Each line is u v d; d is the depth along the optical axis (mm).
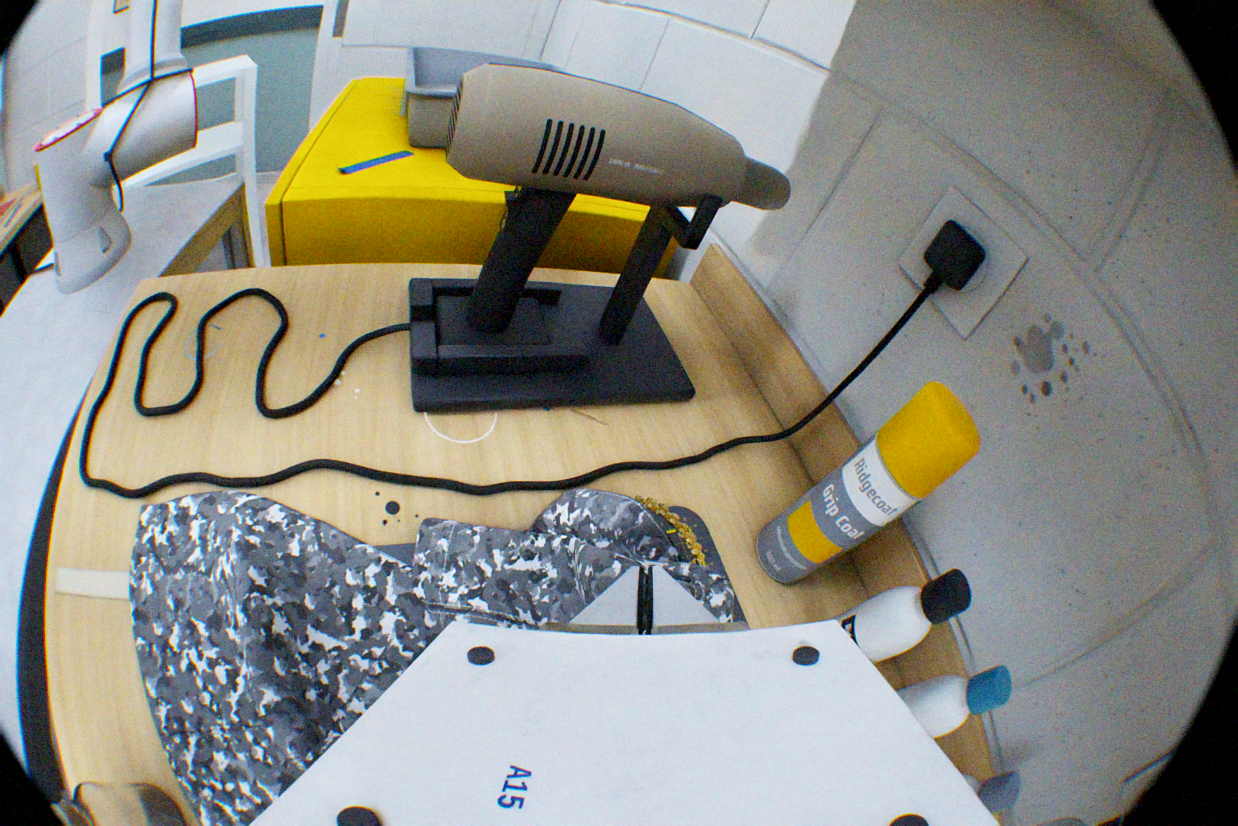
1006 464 212
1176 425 78
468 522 255
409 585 212
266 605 154
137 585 133
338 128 450
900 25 220
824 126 332
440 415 296
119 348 209
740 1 383
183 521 175
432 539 227
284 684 131
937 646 233
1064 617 144
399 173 402
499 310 311
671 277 584
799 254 392
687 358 425
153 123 256
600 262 517
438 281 339
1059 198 150
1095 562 131
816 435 367
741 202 301
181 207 412
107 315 270
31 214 347
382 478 248
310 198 333
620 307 358
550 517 248
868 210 309
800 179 373
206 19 935
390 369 306
